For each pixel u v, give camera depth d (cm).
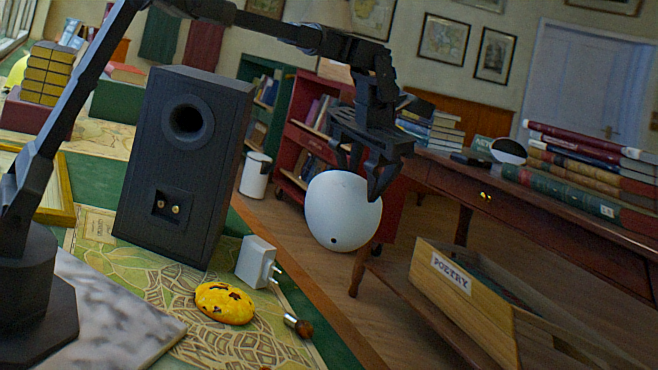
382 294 211.4
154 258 75.9
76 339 50.1
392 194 250.2
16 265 48.2
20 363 43.7
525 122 179.3
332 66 301.3
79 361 46.9
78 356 47.5
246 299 64.2
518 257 323.7
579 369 155.2
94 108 164.4
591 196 136.0
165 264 74.7
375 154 63.4
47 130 53.2
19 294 47.8
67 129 53.0
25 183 49.3
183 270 74.0
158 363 50.7
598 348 155.7
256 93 412.1
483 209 153.2
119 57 323.4
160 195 80.3
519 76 503.8
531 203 137.3
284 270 81.4
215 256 81.5
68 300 55.8
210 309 62.1
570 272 335.4
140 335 53.4
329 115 73.5
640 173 158.7
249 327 61.5
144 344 51.9
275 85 392.8
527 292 177.2
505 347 156.4
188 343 55.4
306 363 56.6
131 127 163.9
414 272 189.2
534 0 507.3
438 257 179.4
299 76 330.1
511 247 340.0
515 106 502.8
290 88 356.3
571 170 166.6
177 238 76.9
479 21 496.7
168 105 79.6
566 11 512.2
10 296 47.3
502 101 500.5
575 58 522.0
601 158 161.0
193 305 64.3
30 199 49.0
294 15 465.6
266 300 69.6
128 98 166.5
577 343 155.5
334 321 67.8
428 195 433.9
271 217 286.9
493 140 204.1
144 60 443.9
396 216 250.5
